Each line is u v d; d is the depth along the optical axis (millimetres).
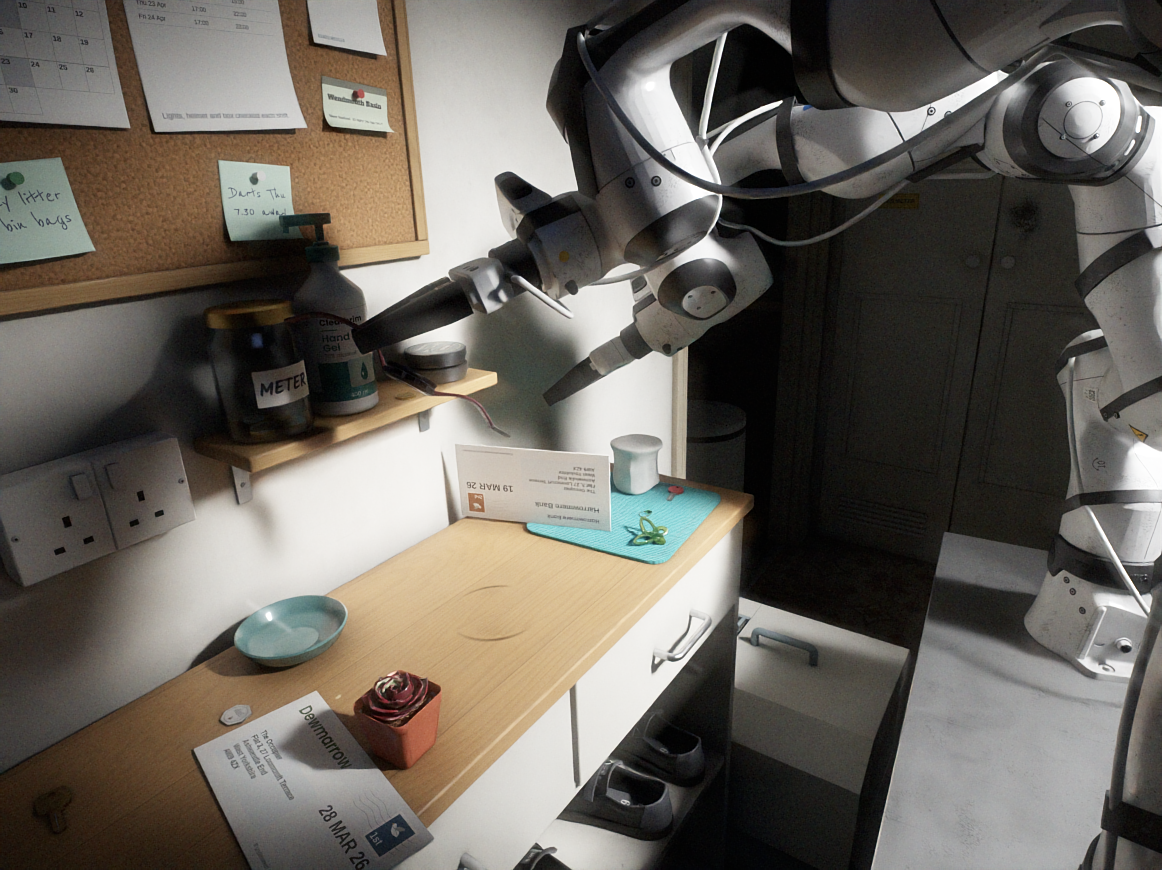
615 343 935
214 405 699
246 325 624
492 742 597
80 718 640
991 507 2262
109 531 602
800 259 2254
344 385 723
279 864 488
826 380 2471
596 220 628
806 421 2426
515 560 887
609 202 572
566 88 546
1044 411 2095
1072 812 642
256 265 694
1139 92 1753
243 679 682
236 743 598
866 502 2496
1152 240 670
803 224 2216
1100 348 798
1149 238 671
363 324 637
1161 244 667
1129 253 685
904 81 398
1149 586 791
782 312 2359
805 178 784
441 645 726
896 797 668
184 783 561
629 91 538
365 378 737
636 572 851
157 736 611
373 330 608
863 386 2383
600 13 522
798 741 1213
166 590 689
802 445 2455
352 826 517
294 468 788
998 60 381
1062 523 856
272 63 676
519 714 628
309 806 535
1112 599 805
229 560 740
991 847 612
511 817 657
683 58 1311
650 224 558
